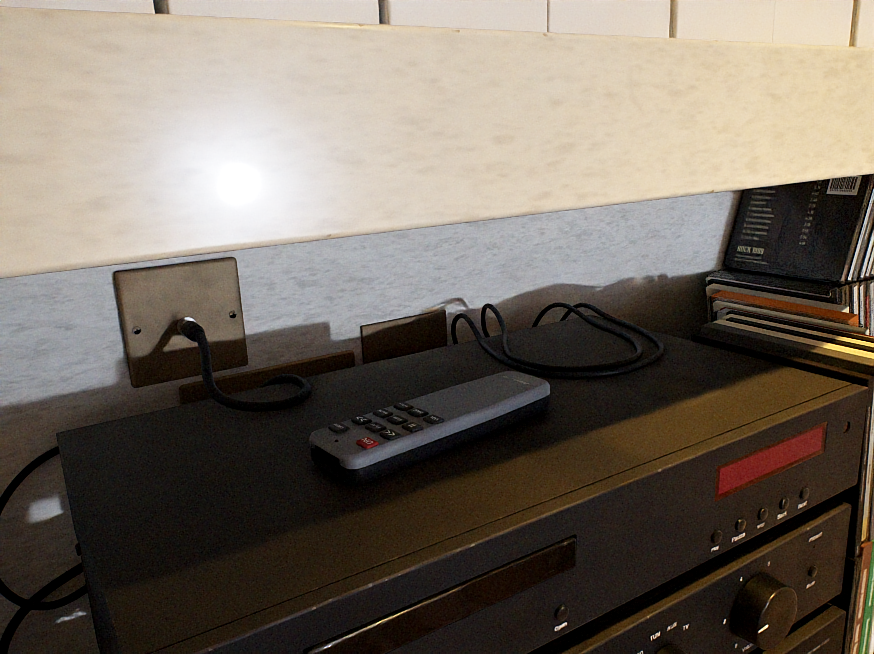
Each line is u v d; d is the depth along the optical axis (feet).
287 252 1.866
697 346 1.816
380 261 2.018
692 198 2.671
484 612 1.024
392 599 0.930
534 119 0.846
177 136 0.639
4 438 1.598
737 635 1.422
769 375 1.590
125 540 1.033
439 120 0.778
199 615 0.863
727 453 1.269
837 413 1.447
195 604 0.883
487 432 1.323
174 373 1.747
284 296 1.886
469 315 2.223
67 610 1.745
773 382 1.547
